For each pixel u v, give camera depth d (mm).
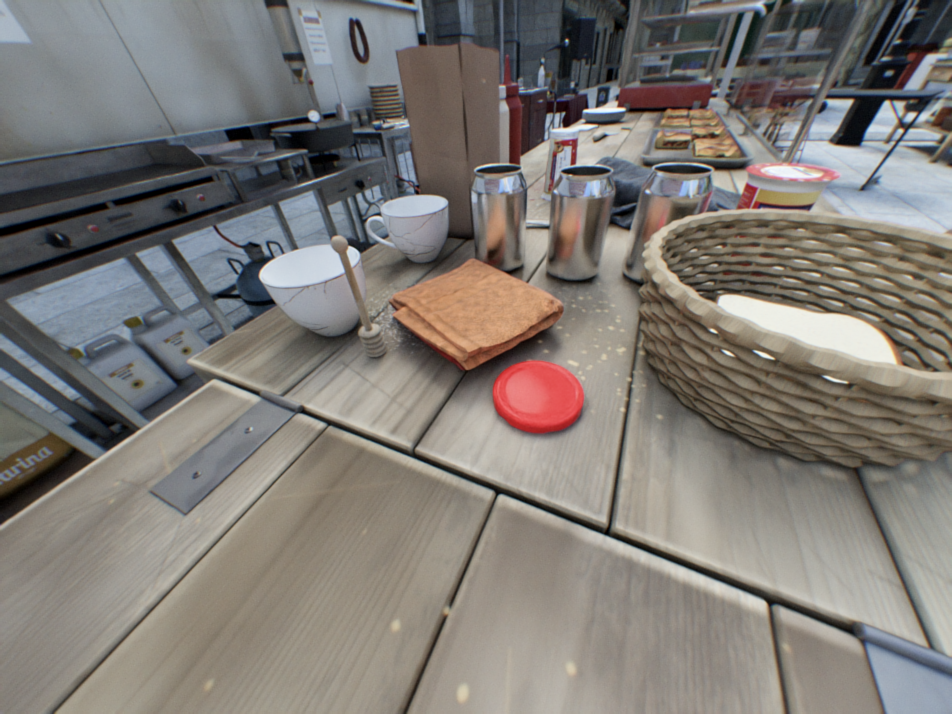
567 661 143
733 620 151
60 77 1082
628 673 140
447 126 424
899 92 2913
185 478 220
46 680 148
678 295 196
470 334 269
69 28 1076
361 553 181
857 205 2925
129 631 162
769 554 168
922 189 3148
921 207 2808
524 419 231
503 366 287
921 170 3616
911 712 126
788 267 301
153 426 259
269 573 176
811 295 298
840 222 268
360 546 184
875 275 265
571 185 323
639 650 145
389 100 2099
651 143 983
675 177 302
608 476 205
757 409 190
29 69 1027
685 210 311
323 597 166
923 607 149
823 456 193
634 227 351
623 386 261
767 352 162
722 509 186
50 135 1091
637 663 142
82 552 190
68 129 1121
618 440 224
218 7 1400
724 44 1418
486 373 281
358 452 230
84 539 195
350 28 1890
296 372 296
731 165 737
